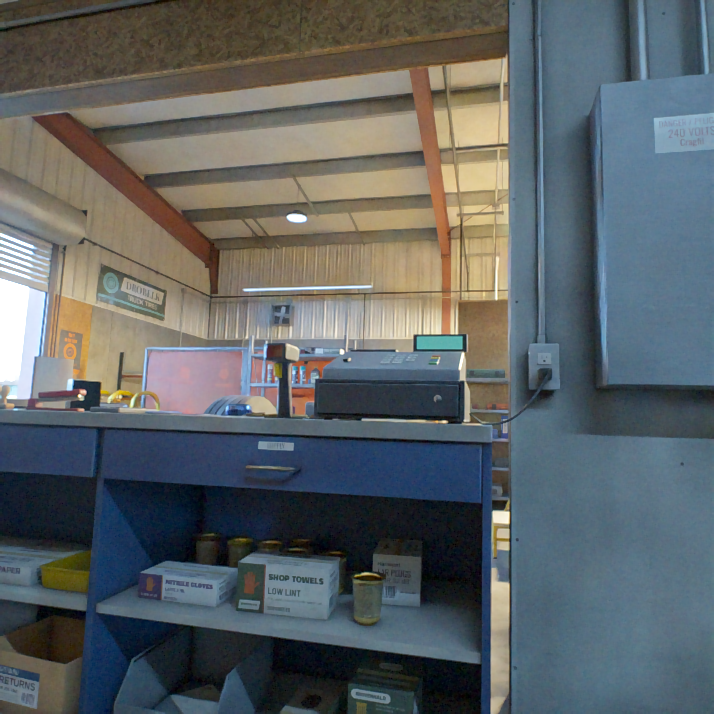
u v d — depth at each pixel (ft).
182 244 31.827
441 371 4.051
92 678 4.403
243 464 4.206
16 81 6.301
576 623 4.227
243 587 4.402
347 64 5.630
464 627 4.189
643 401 4.319
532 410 4.506
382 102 21.466
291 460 4.120
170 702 4.963
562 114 4.763
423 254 32.370
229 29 5.696
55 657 5.587
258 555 4.666
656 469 4.235
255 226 32.875
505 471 20.594
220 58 5.675
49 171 22.156
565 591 4.274
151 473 4.380
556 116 4.773
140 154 26.054
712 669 3.978
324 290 33.496
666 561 4.138
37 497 6.652
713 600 4.033
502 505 20.151
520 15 4.970
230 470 4.224
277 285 31.341
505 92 20.346
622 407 4.349
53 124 21.919
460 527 5.455
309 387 20.362
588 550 4.274
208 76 5.901
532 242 4.682
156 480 4.361
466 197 28.011
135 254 27.702
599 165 4.279
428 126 20.276
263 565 4.396
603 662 4.149
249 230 33.530
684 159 4.061
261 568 4.396
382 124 22.837
